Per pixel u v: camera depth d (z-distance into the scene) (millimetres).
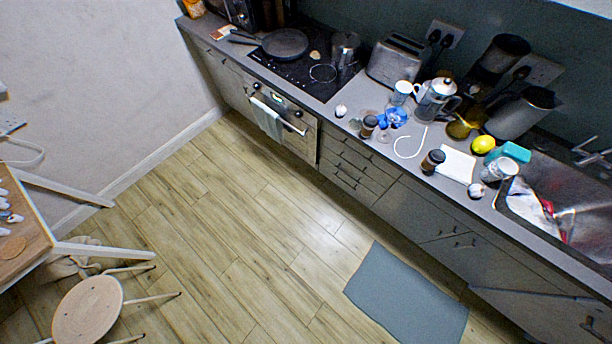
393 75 1029
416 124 999
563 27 738
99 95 1312
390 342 1343
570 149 887
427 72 1153
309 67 1169
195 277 1506
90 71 1216
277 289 1474
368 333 1363
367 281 1492
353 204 1753
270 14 1229
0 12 892
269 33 1234
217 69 1599
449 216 992
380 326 1380
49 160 1306
